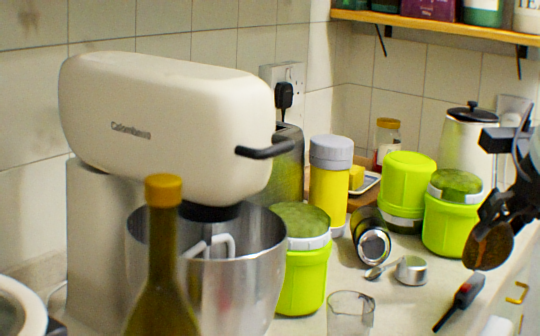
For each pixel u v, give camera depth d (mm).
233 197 711
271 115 736
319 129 1752
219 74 737
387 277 1151
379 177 1583
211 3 1291
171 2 1196
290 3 1528
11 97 947
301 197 1287
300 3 1565
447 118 1357
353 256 1231
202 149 694
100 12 1060
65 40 1012
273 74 1450
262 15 1443
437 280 1144
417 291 1102
